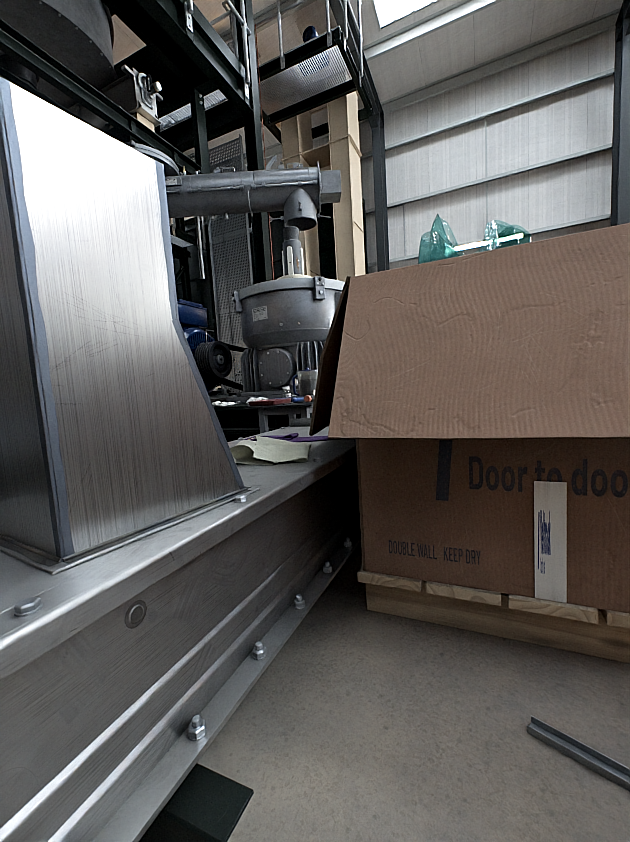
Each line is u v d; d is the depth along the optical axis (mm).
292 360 3010
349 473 960
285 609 627
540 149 7835
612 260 560
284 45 7474
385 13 6964
